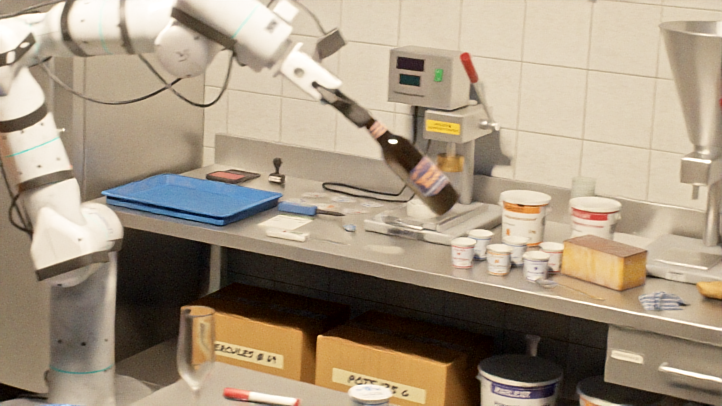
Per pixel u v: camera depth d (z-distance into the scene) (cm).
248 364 443.2
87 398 297.0
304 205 438.4
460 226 420.8
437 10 455.3
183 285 500.5
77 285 295.2
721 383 352.1
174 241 492.6
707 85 386.9
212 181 457.7
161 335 493.2
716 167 393.8
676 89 396.9
